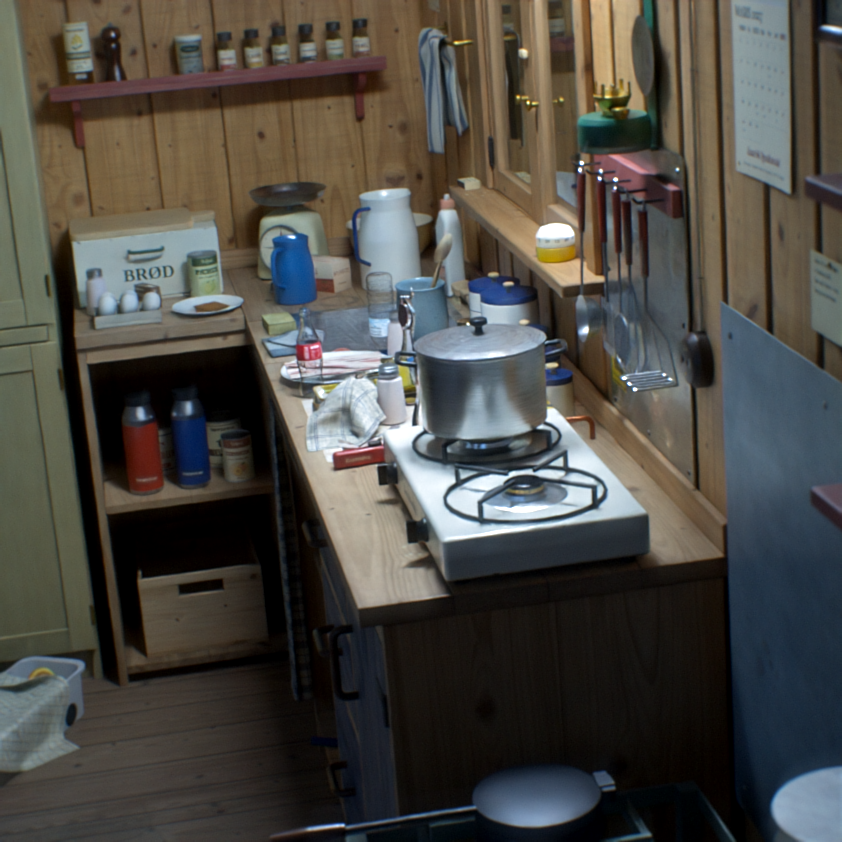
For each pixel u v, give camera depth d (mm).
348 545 2973
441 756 2817
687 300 2874
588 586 2787
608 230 3283
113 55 4679
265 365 4021
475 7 4120
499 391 3034
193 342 4456
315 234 4747
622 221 2971
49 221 4848
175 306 4532
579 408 3564
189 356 5006
